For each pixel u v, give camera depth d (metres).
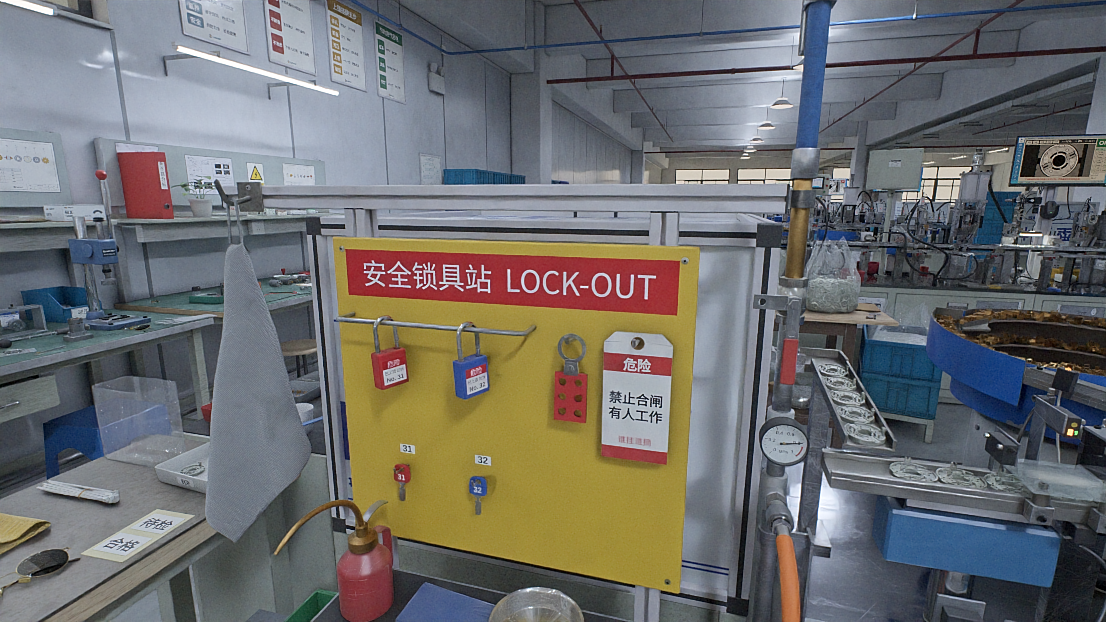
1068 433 0.484
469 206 0.629
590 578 0.836
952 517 0.506
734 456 0.746
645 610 0.677
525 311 0.625
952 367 0.822
